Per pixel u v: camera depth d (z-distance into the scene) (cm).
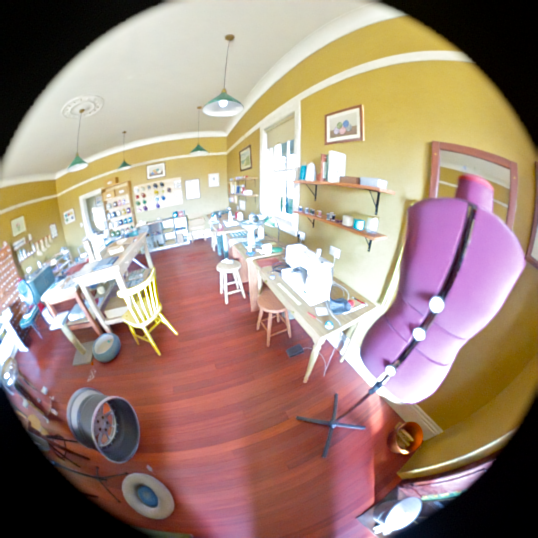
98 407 44.7
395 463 47.3
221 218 373.4
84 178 237.6
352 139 89.6
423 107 37.3
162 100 141.7
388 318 43.4
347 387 120.6
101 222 439.6
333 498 36.2
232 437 84.9
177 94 139.3
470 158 29.5
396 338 38.8
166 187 380.8
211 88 146.8
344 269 136.3
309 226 167.3
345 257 132.5
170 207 413.9
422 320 31.3
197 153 259.8
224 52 71.4
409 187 69.7
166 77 89.2
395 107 52.1
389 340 41.0
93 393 57.0
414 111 43.7
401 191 75.3
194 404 105.4
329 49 54.1
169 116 206.3
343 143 99.8
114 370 112.1
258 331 184.9
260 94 172.0
